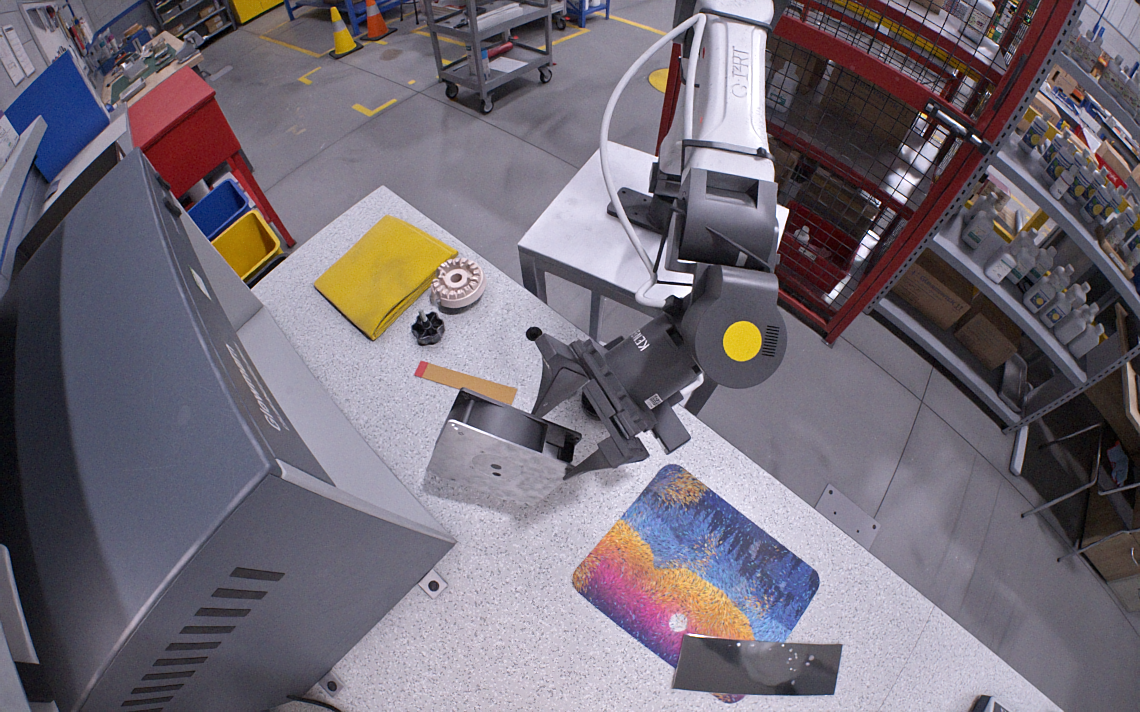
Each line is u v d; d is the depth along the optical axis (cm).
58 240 26.2
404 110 246.0
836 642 43.8
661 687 42.4
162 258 23.4
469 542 50.4
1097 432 145.3
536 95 250.6
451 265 65.5
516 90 254.1
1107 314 116.8
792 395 157.9
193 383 18.9
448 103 247.9
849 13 135.1
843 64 91.1
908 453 146.1
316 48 318.7
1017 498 133.5
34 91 40.5
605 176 33.1
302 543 22.6
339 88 269.0
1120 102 49.4
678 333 32.8
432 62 280.0
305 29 355.6
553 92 252.5
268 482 17.5
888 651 42.3
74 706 8.6
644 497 53.3
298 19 382.0
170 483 16.2
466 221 196.4
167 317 21.0
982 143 74.1
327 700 39.4
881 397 157.5
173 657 15.9
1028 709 32.5
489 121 236.2
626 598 47.5
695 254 31.4
